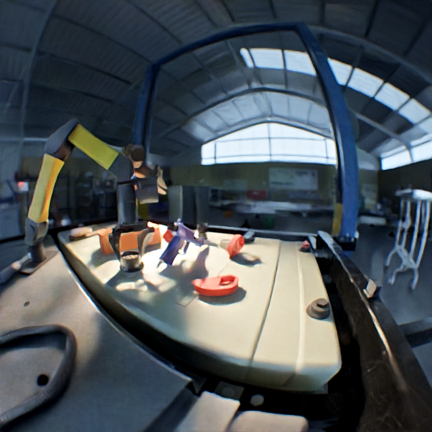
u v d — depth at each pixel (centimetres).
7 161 149.7
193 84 371.3
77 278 37.2
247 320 21.3
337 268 33.3
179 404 6.9
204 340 17.3
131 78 265.3
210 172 834.3
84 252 43.8
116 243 33.5
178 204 217.4
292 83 318.3
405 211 231.3
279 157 686.5
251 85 407.9
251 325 20.0
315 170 591.1
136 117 228.0
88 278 33.4
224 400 7.6
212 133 770.8
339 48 98.4
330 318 16.9
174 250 42.8
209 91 423.2
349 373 8.1
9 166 162.7
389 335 5.7
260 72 322.8
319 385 8.2
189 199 219.1
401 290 49.4
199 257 48.7
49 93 142.6
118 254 35.6
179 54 187.9
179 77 324.4
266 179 709.6
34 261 23.6
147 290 29.2
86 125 359.3
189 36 179.5
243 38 190.4
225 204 345.1
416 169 151.1
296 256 46.6
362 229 284.0
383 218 194.6
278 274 36.5
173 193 225.0
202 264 43.7
